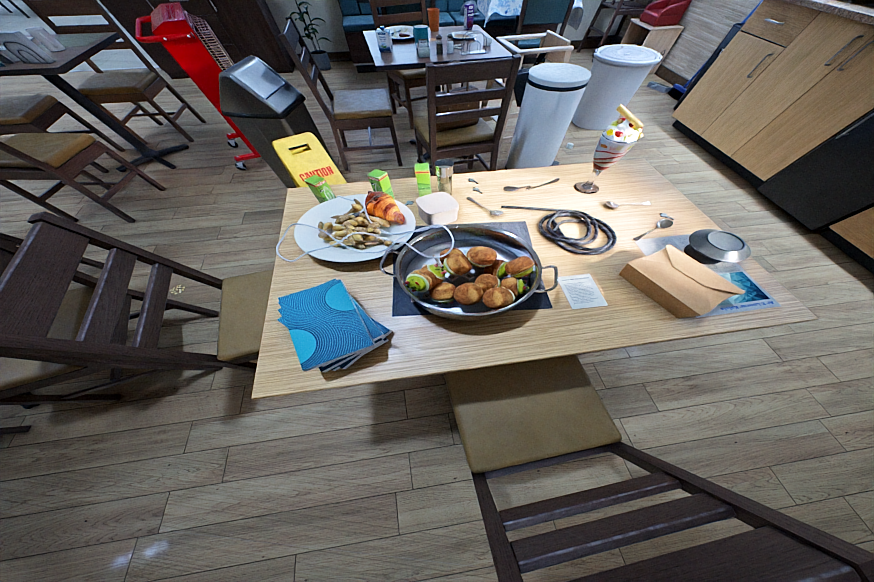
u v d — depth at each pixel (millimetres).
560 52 1642
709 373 1204
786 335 1305
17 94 2791
